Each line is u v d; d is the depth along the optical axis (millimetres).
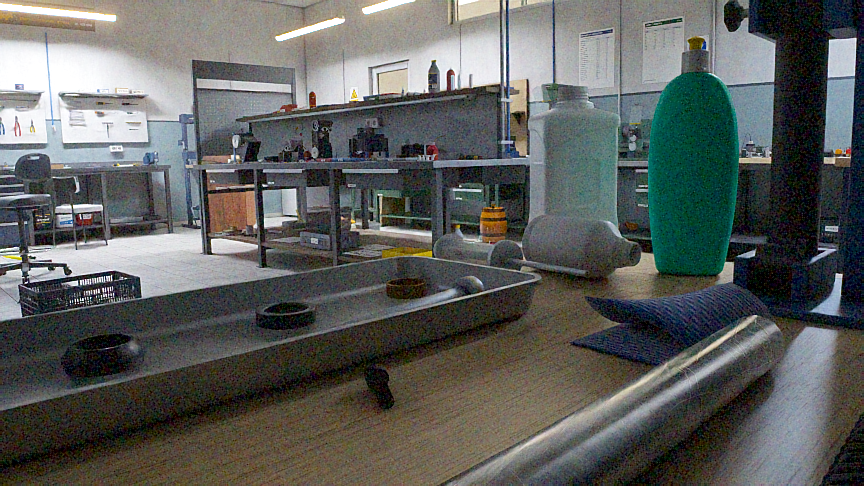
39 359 393
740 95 5338
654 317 368
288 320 452
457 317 433
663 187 631
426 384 349
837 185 4872
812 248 517
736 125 608
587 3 6306
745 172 5296
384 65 8800
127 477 248
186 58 8698
